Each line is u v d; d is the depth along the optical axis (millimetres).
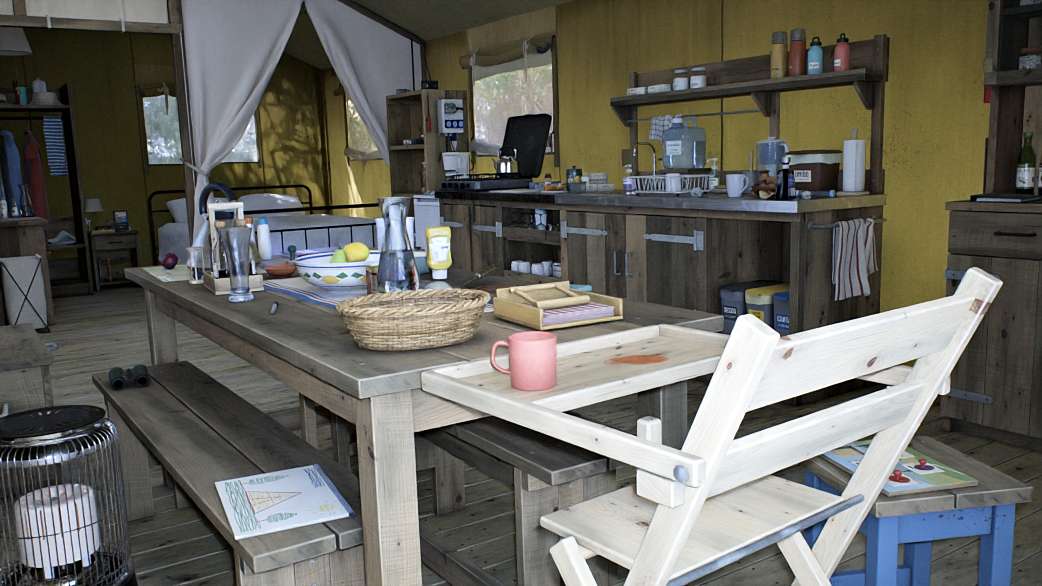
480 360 1392
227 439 2088
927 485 1638
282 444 2032
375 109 7298
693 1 4848
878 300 3993
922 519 1643
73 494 1844
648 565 1010
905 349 1093
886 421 1195
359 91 7076
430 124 6663
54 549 1892
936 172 3785
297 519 1581
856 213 3829
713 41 4760
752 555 2386
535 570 1983
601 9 5492
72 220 8176
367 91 7232
